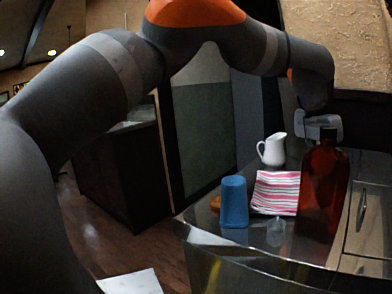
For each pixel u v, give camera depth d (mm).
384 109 681
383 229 293
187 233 479
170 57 373
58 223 177
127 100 267
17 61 3623
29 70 4353
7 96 3956
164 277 1217
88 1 2037
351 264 255
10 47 2611
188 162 2009
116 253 1453
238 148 2625
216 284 472
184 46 365
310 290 297
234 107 2495
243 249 379
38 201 149
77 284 188
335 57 788
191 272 527
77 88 216
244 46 389
